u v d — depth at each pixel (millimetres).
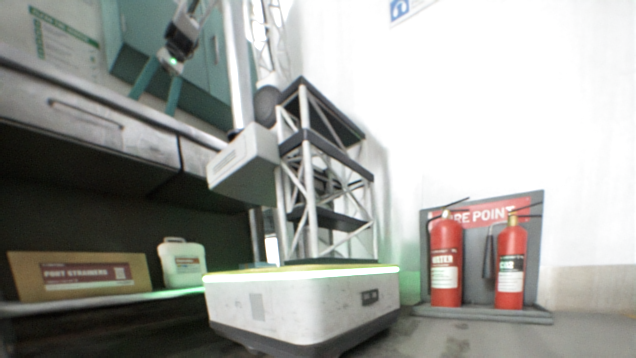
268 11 628
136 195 948
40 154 577
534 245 957
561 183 918
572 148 879
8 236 730
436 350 612
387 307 731
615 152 818
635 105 765
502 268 890
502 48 925
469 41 978
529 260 976
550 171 929
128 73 925
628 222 837
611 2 736
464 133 1062
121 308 1041
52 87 491
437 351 604
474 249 1080
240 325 606
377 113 1253
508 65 927
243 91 497
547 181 941
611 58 770
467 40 981
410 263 1321
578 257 935
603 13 753
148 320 1139
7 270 731
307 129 466
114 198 991
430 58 1069
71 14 788
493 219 1016
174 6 920
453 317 947
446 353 587
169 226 1198
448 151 1111
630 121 781
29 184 766
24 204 759
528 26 867
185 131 753
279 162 521
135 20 809
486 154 1034
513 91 938
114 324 1019
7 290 733
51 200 820
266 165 520
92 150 591
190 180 846
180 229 1248
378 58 1192
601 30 766
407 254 1320
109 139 595
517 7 871
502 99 962
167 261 933
